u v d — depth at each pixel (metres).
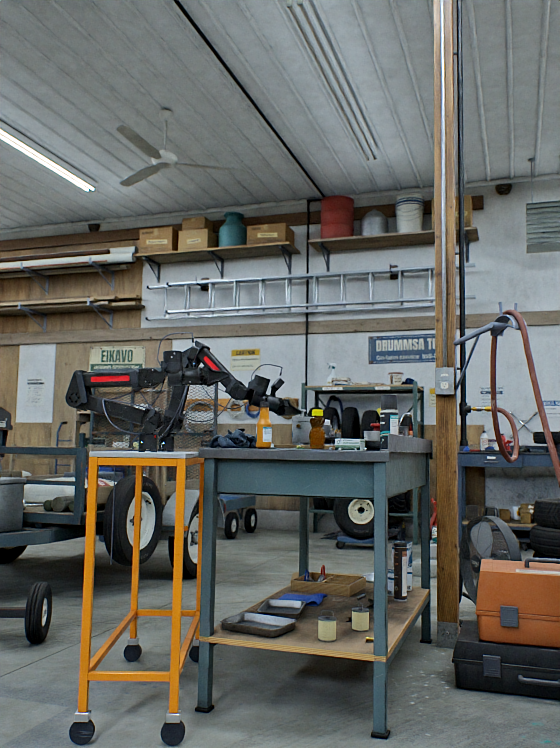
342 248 7.686
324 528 7.476
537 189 7.173
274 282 7.980
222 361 8.081
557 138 6.329
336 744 2.085
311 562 5.456
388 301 7.294
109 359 8.543
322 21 4.633
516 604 2.574
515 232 7.197
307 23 4.570
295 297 7.881
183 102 5.752
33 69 5.321
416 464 2.990
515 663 2.533
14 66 5.284
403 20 4.637
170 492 4.804
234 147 6.636
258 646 2.288
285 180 7.428
